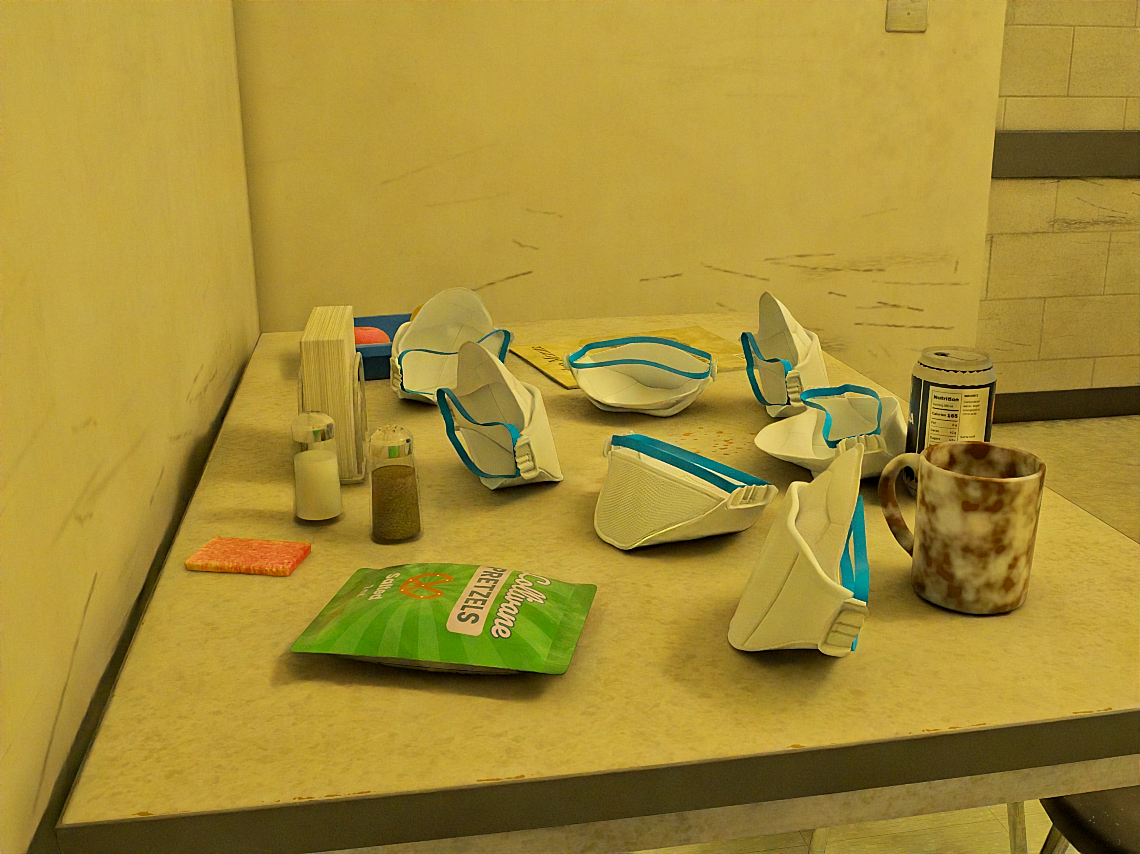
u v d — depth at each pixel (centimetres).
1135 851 94.0
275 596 76.8
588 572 80.2
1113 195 346.3
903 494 94.4
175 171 107.5
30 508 58.6
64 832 53.2
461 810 56.5
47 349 63.2
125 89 87.0
